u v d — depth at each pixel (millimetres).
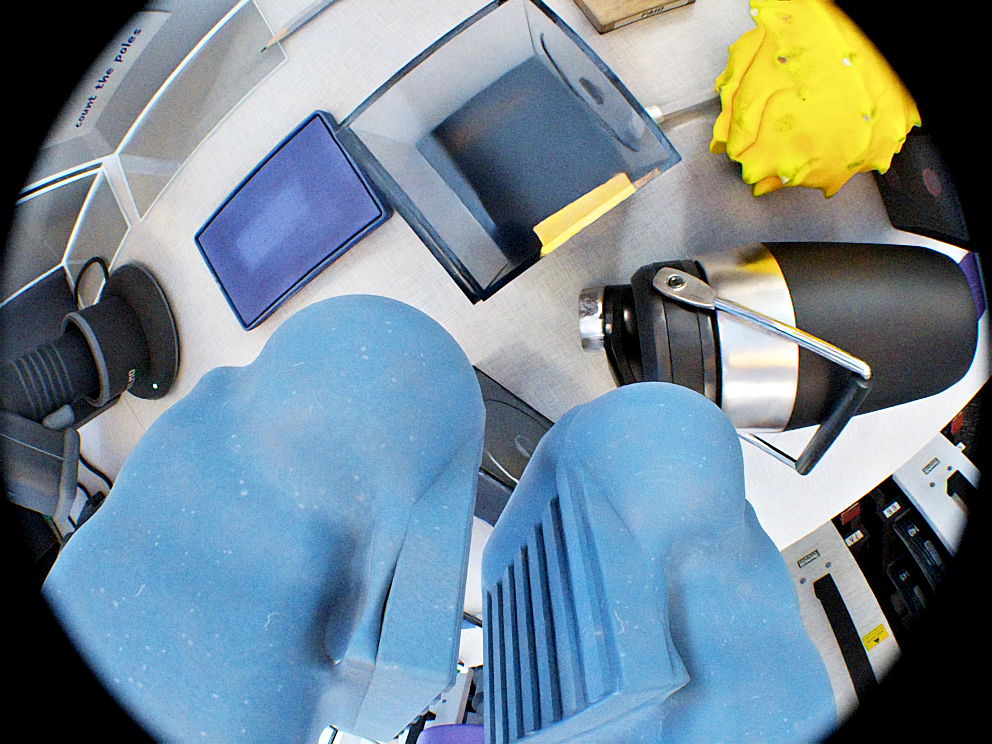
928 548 754
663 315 148
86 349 196
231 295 227
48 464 135
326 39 179
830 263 129
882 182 151
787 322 129
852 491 224
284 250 213
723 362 139
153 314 237
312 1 170
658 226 194
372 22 174
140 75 155
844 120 100
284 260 215
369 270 222
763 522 241
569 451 55
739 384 139
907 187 130
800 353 127
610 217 197
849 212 170
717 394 149
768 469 228
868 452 213
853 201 167
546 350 223
